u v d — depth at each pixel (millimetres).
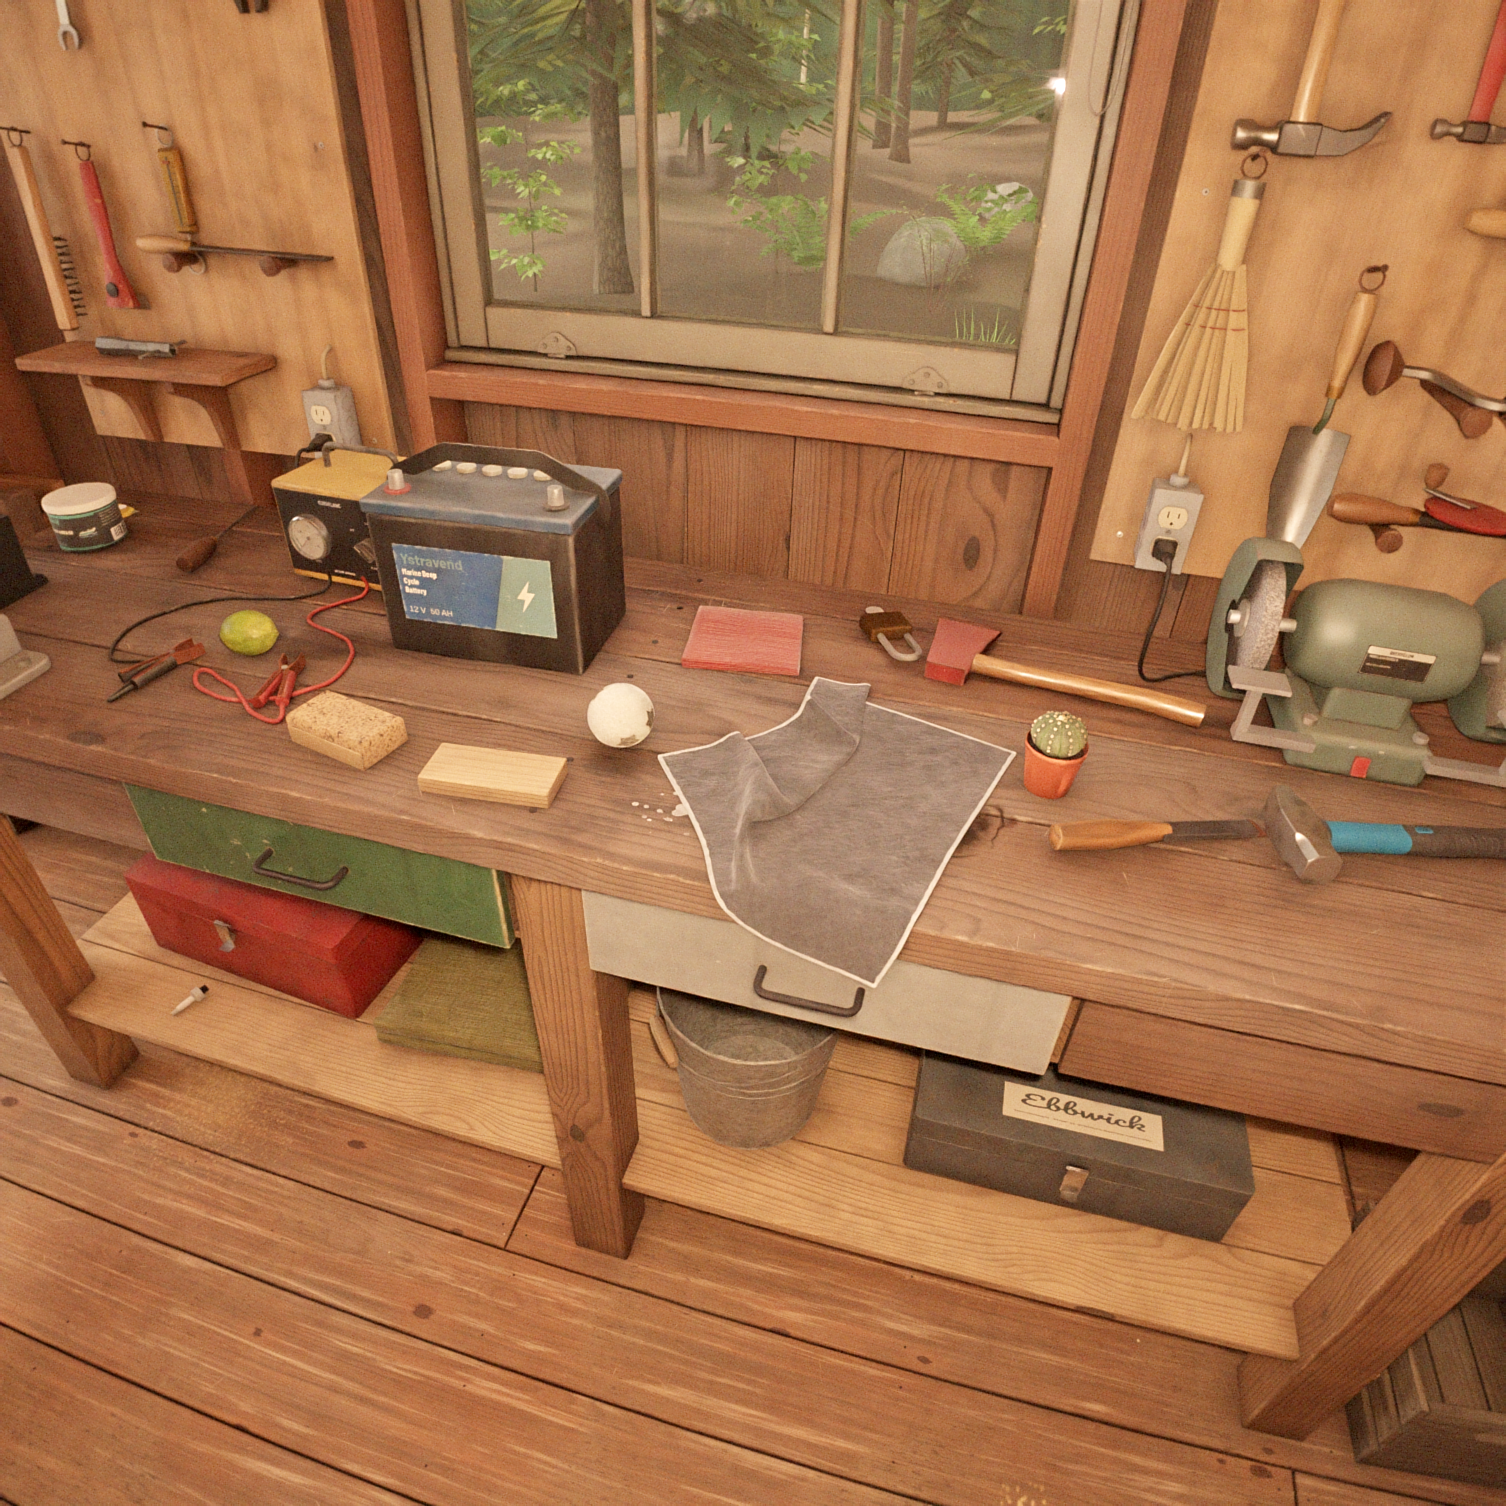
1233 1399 1317
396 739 1026
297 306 1343
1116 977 811
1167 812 984
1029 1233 1302
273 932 1491
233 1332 1352
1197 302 1032
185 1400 1273
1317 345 1039
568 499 1093
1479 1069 763
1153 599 1364
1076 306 1156
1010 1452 1263
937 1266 1262
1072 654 1249
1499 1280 1384
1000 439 1208
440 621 1162
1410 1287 1008
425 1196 1541
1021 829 955
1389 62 878
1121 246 1049
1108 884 894
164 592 1319
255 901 1531
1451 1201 926
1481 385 1014
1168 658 1246
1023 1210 1329
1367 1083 855
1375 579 1165
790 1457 1255
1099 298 1085
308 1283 1417
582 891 959
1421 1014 773
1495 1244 933
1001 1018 903
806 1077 1290
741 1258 1478
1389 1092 854
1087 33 995
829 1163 1382
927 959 859
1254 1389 1273
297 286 1325
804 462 1388
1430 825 932
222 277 1346
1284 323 1036
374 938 1558
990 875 900
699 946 959
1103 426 1248
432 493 1099
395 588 1148
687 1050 1267
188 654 1164
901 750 1054
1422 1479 1226
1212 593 1335
